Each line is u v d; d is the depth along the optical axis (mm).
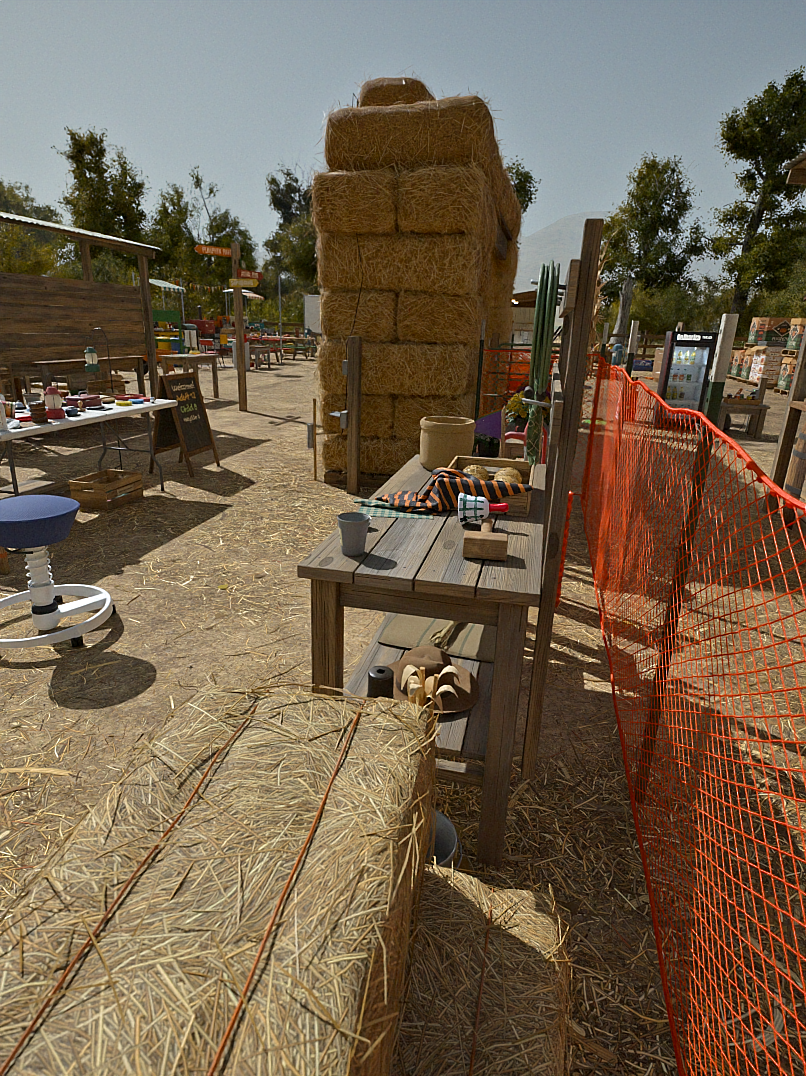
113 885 756
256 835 831
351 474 5429
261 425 8823
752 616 3362
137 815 864
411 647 2289
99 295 7967
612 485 3597
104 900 737
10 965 664
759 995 1459
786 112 41835
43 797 1967
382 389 5387
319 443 7683
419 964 1053
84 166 40619
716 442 8605
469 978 1037
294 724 1075
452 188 4712
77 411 4353
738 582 3822
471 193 4699
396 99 5552
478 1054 938
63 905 727
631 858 1810
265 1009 631
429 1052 934
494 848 1745
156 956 677
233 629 3044
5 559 3572
